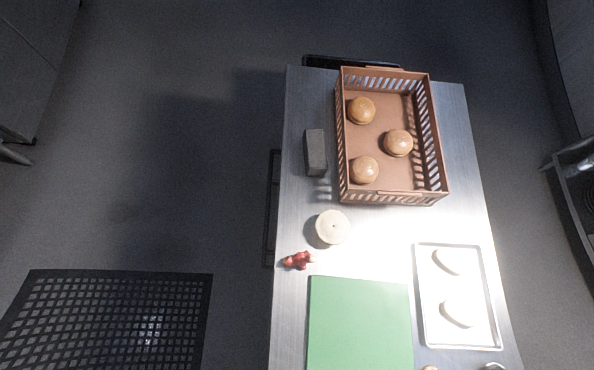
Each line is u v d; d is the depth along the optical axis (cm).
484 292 100.0
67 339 158.7
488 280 99.9
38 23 185.6
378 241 102.1
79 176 188.1
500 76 262.7
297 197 104.0
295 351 87.4
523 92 259.2
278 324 89.3
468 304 98.2
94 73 214.1
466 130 123.1
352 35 258.3
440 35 271.3
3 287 164.8
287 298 92.1
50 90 189.4
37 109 181.2
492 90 256.2
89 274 169.6
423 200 103.8
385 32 264.3
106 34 226.4
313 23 257.4
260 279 180.1
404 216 106.5
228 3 252.8
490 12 288.2
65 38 201.8
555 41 265.1
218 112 216.1
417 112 120.7
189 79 222.5
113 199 185.7
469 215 109.9
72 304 163.9
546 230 216.0
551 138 245.3
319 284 93.3
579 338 192.7
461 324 94.1
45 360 156.1
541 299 198.0
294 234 99.3
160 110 210.8
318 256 97.7
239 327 169.9
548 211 221.6
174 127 207.7
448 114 124.9
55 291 165.2
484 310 98.2
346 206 105.1
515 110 251.4
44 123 197.1
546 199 225.0
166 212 187.0
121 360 158.2
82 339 159.2
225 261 181.2
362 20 265.8
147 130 204.4
